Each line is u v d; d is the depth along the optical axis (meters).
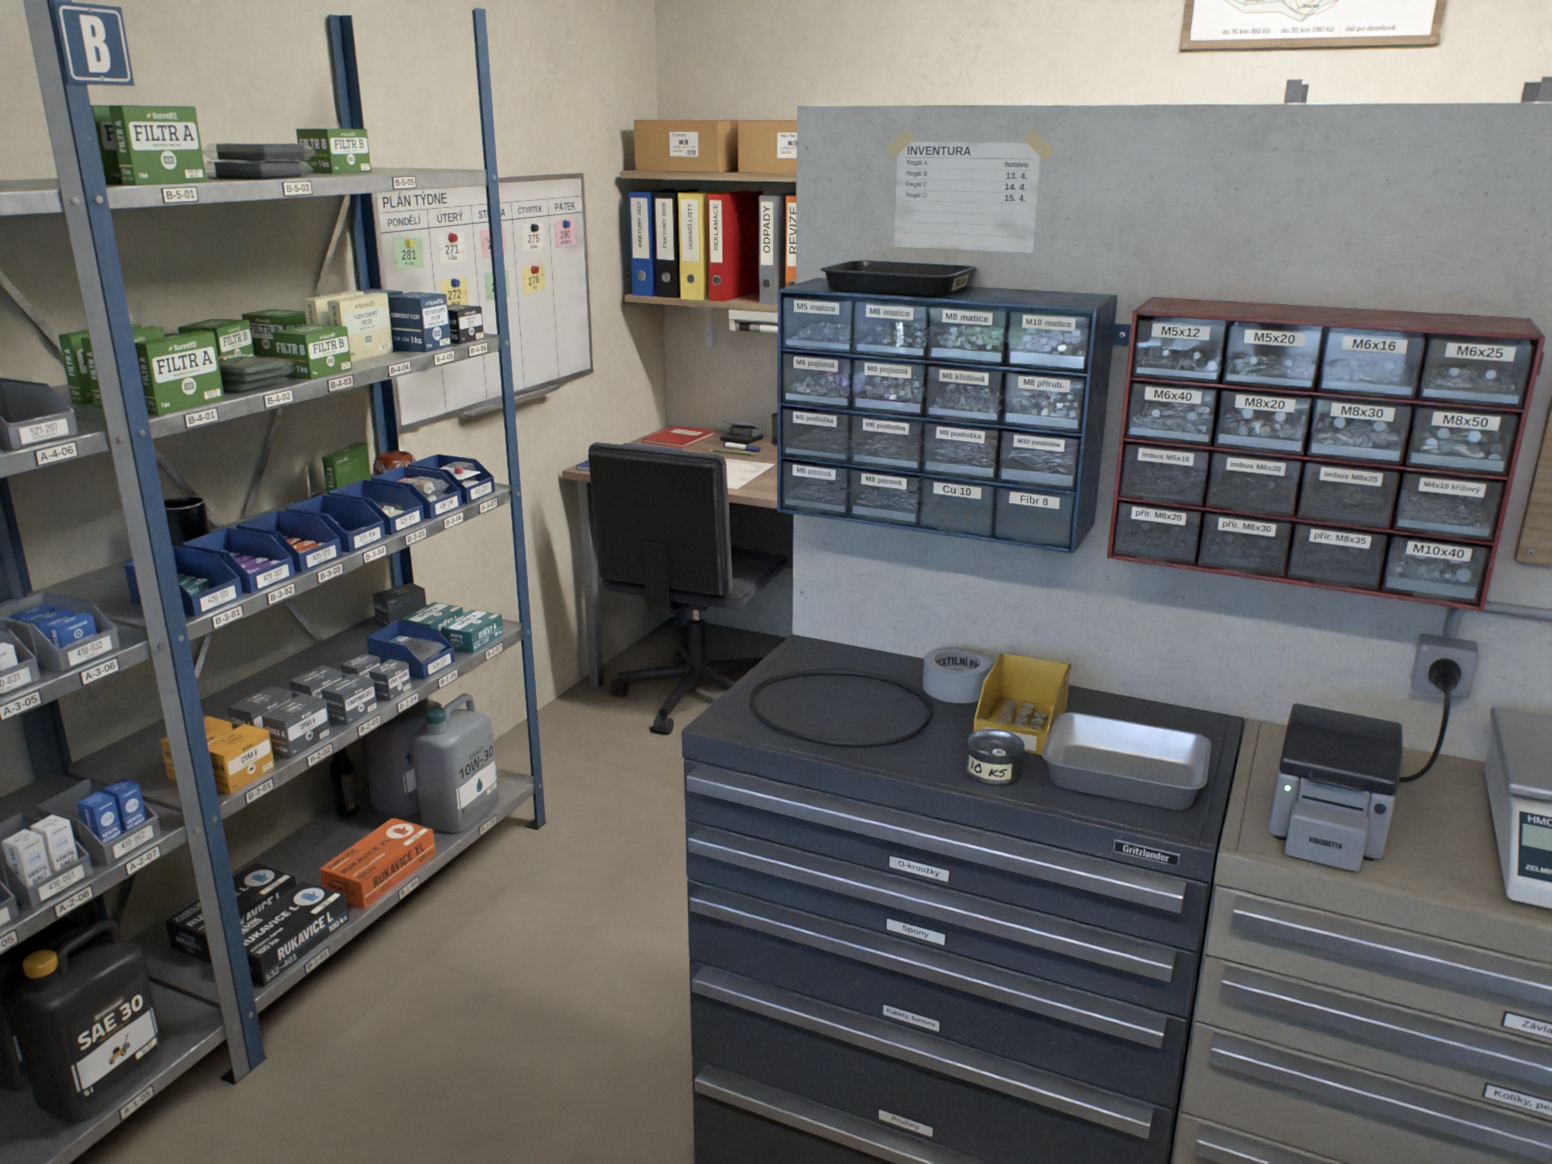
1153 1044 1.554
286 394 2.201
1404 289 1.545
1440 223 1.505
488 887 2.950
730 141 3.674
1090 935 1.566
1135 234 1.660
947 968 1.663
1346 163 1.527
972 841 1.584
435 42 2.983
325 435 2.848
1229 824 1.530
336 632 2.978
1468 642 1.638
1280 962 1.480
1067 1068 1.664
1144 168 1.628
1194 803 1.578
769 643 4.350
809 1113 1.870
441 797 2.883
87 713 2.387
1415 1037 1.402
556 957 2.702
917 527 1.777
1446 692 1.565
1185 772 1.651
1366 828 1.411
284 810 2.909
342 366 2.340
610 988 2.606
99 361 1.855
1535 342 1.395
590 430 3.879
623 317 3.957
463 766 2.882
